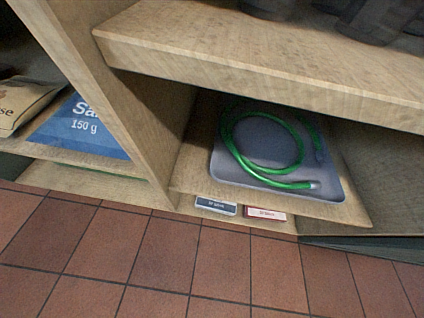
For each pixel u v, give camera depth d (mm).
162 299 468
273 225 526
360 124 374
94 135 232
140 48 70
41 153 242
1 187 573
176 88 221
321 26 126
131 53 72
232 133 374
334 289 546
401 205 271
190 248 552
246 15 113
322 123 471
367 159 342
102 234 538
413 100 74
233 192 303
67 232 526
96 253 506
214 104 446
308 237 482
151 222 581
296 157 361
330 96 75
